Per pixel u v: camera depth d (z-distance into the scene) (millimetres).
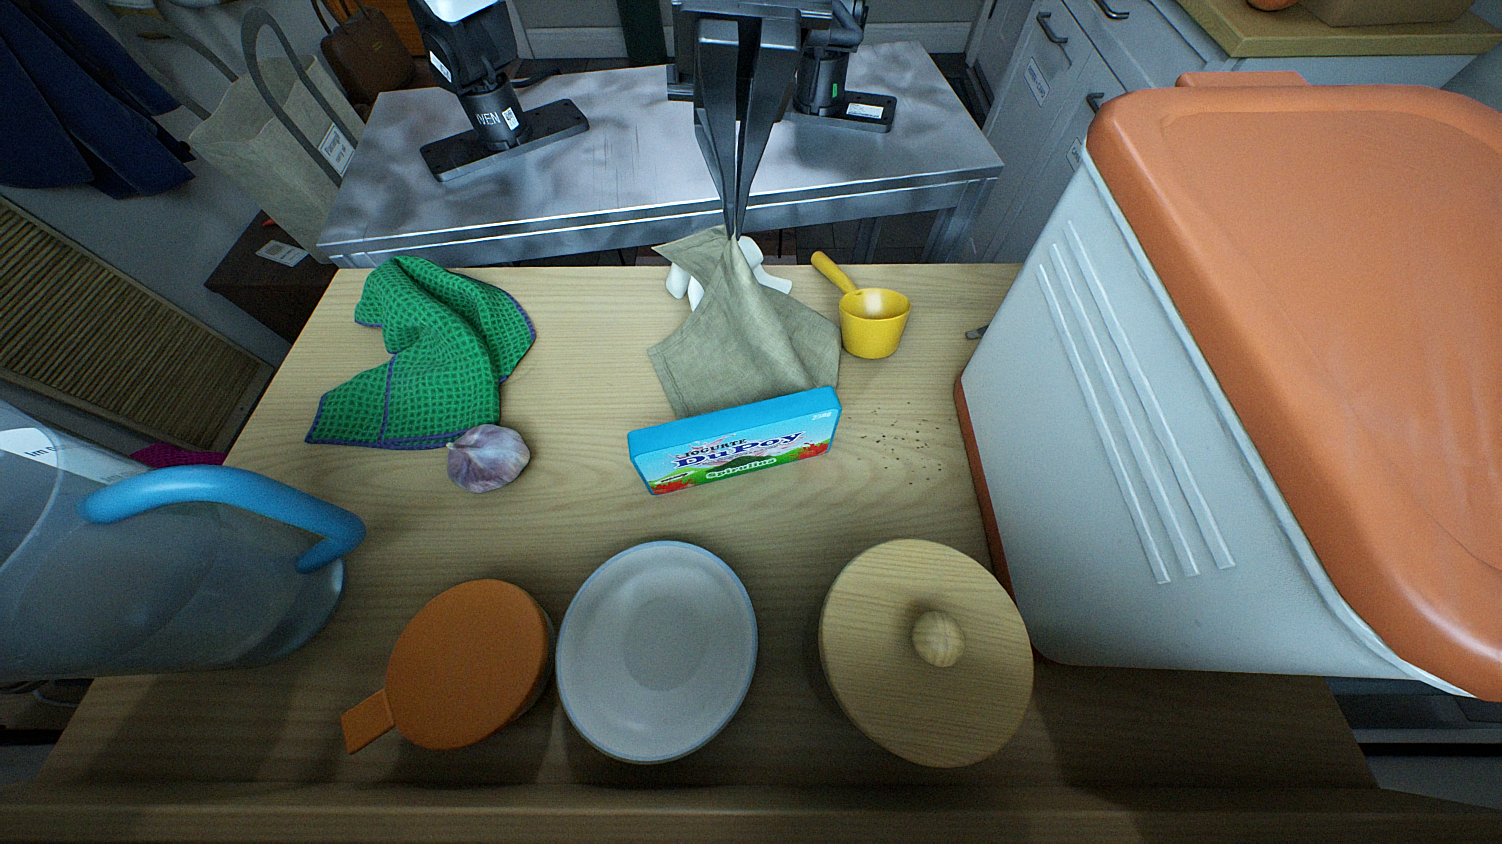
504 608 291
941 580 216
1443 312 156
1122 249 207
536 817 228
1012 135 1323
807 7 228
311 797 248
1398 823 223
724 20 219
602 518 362
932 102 618
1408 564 115
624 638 315
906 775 283
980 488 354
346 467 385
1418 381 143
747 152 278
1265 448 144
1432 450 132
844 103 601
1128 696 301
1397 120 209
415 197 537
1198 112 214
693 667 306
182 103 831
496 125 541
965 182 568
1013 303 302
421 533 358
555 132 579
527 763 288
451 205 530
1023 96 1267
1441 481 128
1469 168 192
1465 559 115
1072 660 270
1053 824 224
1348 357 148
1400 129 206
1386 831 222
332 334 453
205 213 1066
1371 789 272
